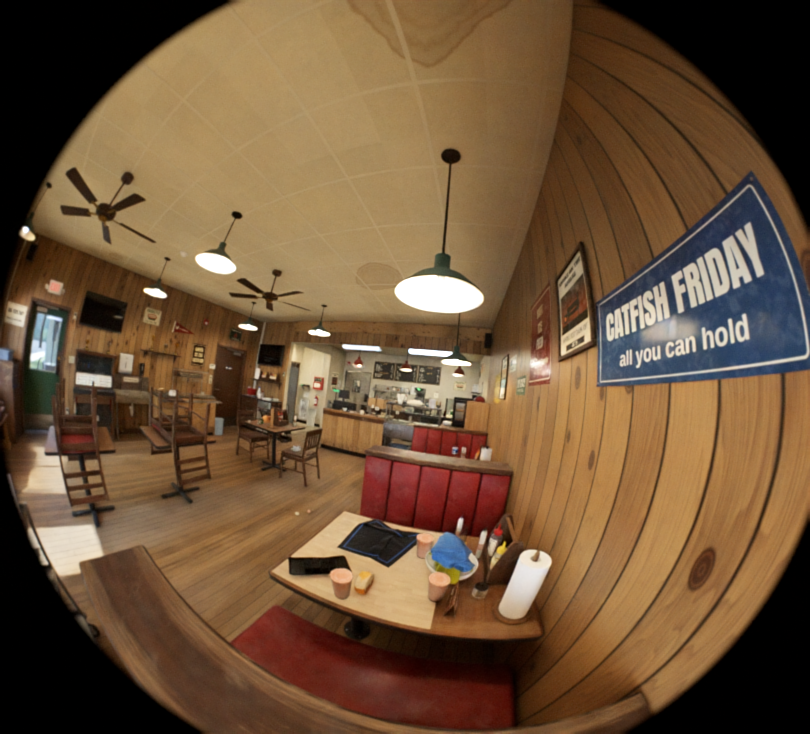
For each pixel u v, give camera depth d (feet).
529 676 0.902
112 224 2.367
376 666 1.352
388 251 7.352
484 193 4.219
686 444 0.751
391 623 1.645
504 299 9.690
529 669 1.011
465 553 2.472
